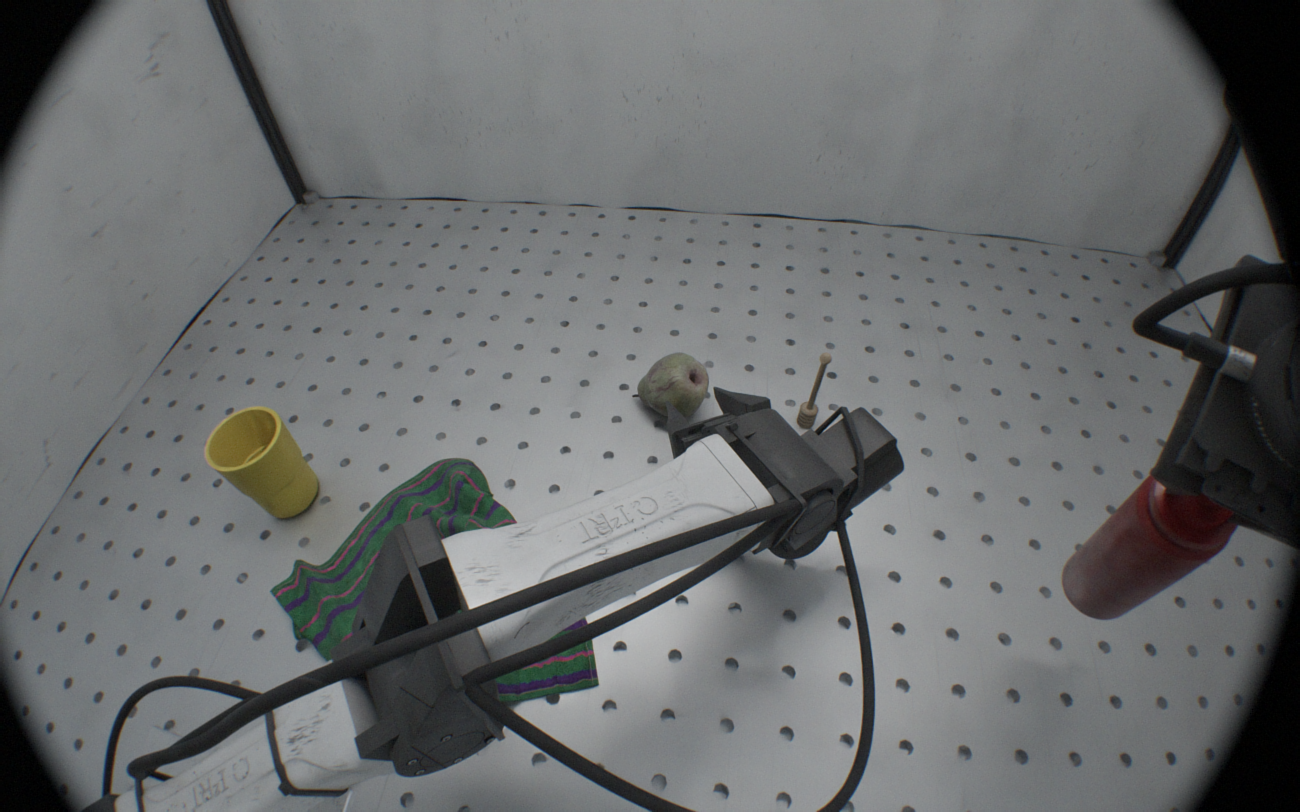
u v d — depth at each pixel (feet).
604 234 3.032
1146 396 2.233
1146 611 1.696
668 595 0.928
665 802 0.823
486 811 1.476
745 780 1.501
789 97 2.606
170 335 2.657
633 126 2.832
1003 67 2.294
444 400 2.370
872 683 1.132
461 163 3.124
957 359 2.396
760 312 2.616
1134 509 0.977
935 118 2.546
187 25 2.425
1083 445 2.102
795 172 2.880
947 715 1.567
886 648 1.696
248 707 0.647
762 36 2.409
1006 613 1.735
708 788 1.494
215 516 2.067
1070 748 1.478
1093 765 1.442
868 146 2.716
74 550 1.986
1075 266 2.760
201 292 2.821
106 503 2.116
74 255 2.095
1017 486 2.010
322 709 1.022
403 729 0.931
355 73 2.785
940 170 2.729
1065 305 2.583
